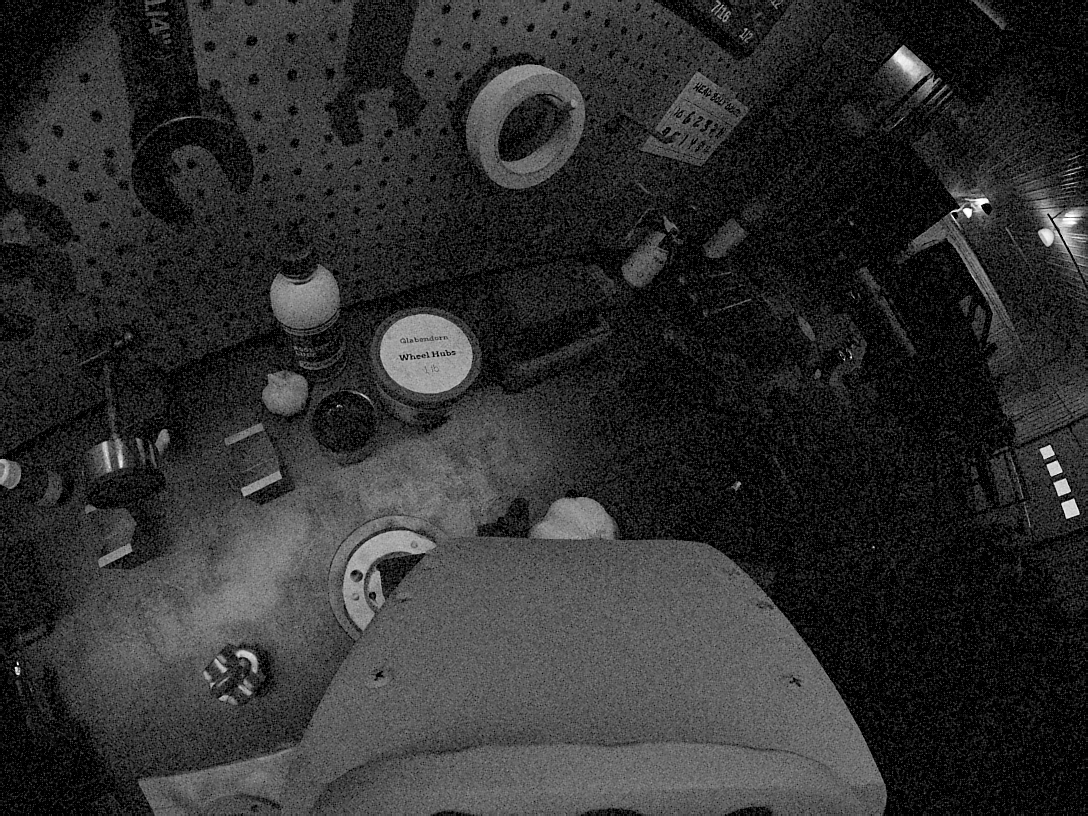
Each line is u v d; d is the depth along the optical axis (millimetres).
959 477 3554
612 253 693
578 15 209
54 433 205
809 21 275
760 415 678
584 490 449
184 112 104
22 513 158
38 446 189
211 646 222
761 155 597
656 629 58
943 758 1060
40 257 88
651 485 493
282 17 117
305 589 283
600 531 167
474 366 365
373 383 396
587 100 306
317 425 331
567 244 567
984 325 3800
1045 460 3881
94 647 160
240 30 108
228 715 201
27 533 156
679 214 527
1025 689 1644
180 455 274
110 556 178
